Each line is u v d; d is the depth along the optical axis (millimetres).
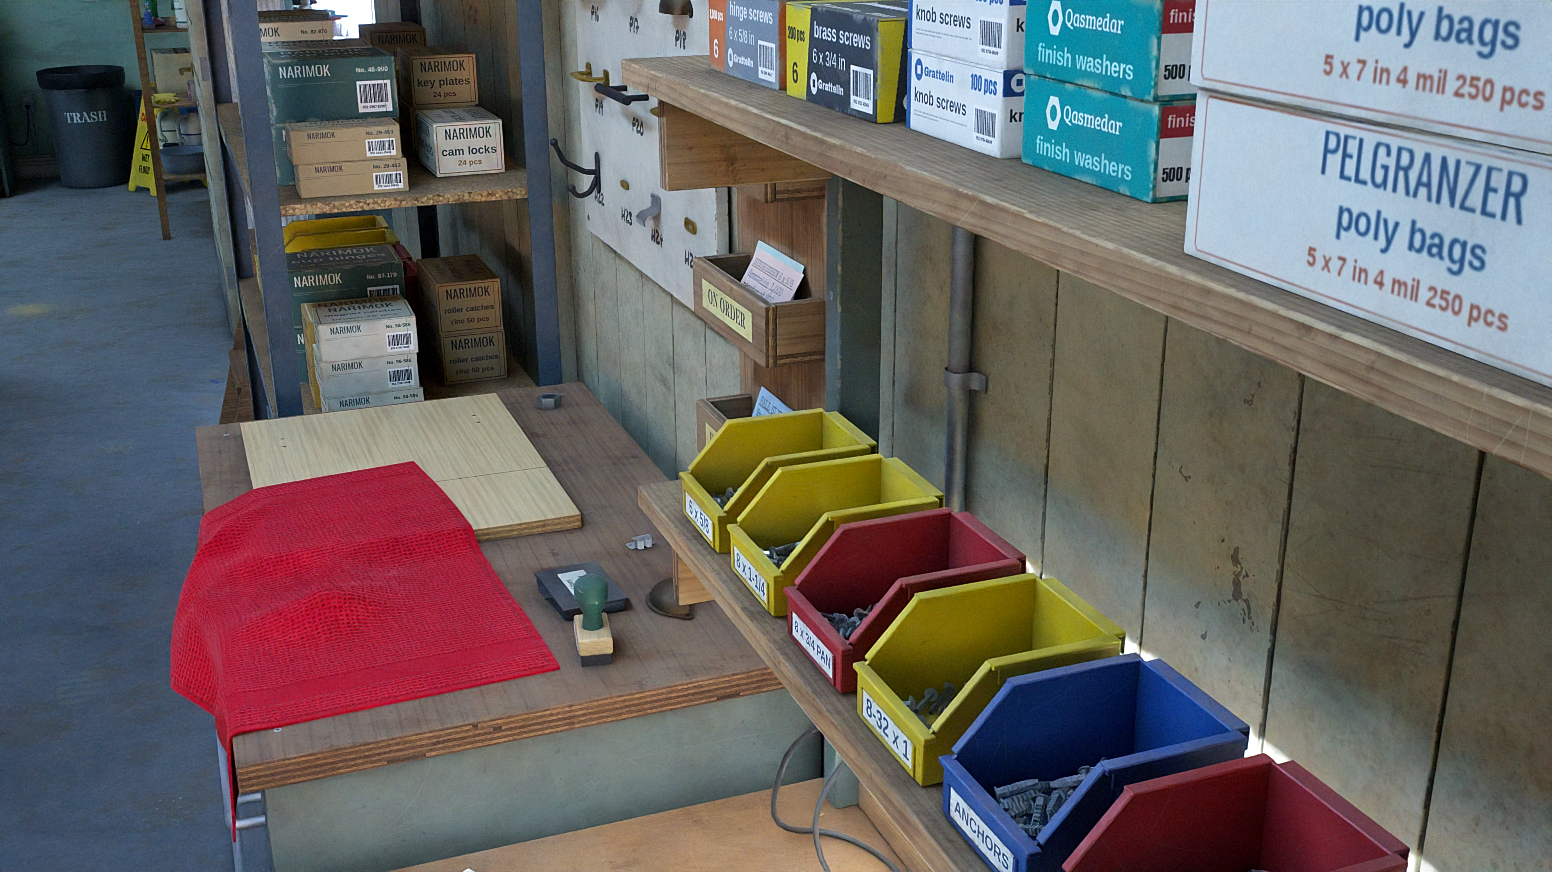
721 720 1580
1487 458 780
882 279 1427
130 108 9698
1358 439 865
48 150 9607
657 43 1902
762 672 1565
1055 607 1001
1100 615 970
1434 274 492
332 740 1437
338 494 1947
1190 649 1043
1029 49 782
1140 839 793
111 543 4370
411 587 1729
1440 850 847
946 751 923
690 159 1259
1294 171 548
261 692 1516
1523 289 459
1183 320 593
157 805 3142
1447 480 807
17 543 4374
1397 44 491
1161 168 703
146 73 7696
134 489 4751
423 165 2636
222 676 1552
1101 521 1127
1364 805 900
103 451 5065
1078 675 902
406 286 2978
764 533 1215
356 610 1651
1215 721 852
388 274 2760
